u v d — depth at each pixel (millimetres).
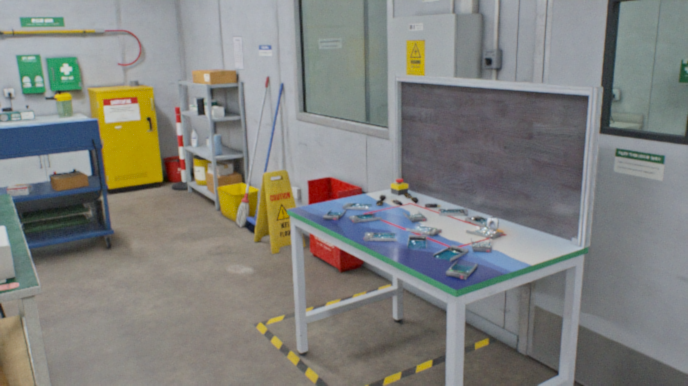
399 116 3204
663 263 2368
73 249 4872
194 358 3150
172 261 4544
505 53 2898
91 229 4870
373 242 2459
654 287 2417
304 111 4845
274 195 4668
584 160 2263
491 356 3087
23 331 3329
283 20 4815
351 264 4252
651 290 2430
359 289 3948
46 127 4425
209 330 3449
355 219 2722
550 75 2685
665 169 2300
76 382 2958
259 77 5387
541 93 2415
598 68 2475
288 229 4711
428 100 3002
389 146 3843
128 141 6524
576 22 2529
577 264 2345
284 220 4699
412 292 3870
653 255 2399
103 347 3290
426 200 3056
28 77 6325
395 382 2881
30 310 1987
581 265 2361
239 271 4312
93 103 6463
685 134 2209
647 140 2343
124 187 6665
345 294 3878
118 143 6473
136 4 6750
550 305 2897
